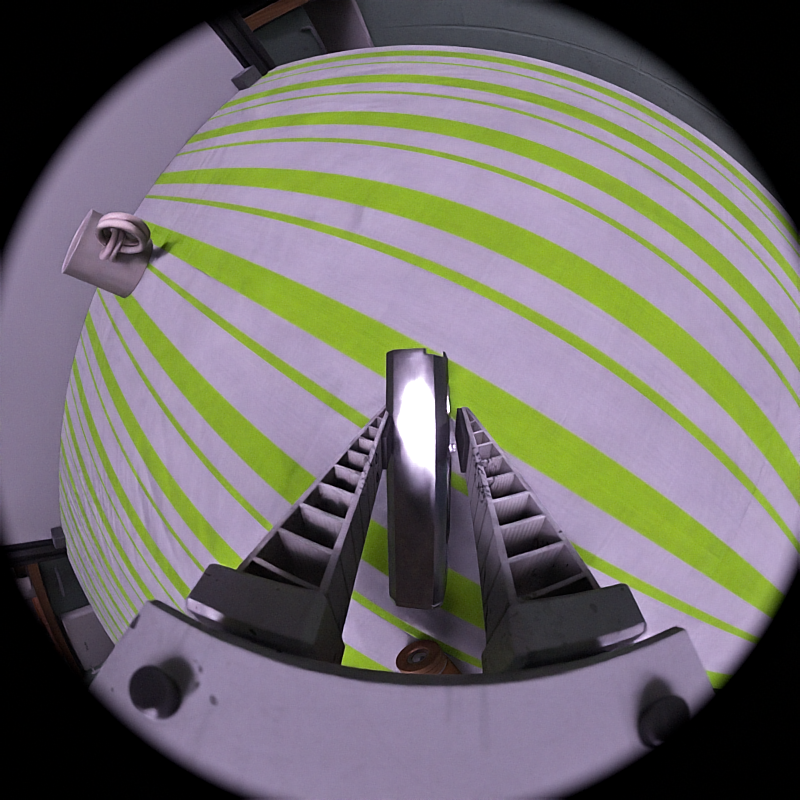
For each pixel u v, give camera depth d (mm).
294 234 175
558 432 129
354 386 154
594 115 130
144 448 200
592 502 121
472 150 151
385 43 419
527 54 321
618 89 123
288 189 184
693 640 84
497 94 152
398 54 187
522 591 56
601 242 129
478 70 159
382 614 140
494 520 62
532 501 68
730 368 102
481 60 160
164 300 209
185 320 196
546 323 134
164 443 191
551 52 281
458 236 148
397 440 120
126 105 128
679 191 112
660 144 115
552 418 130
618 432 121
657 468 113
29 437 224
